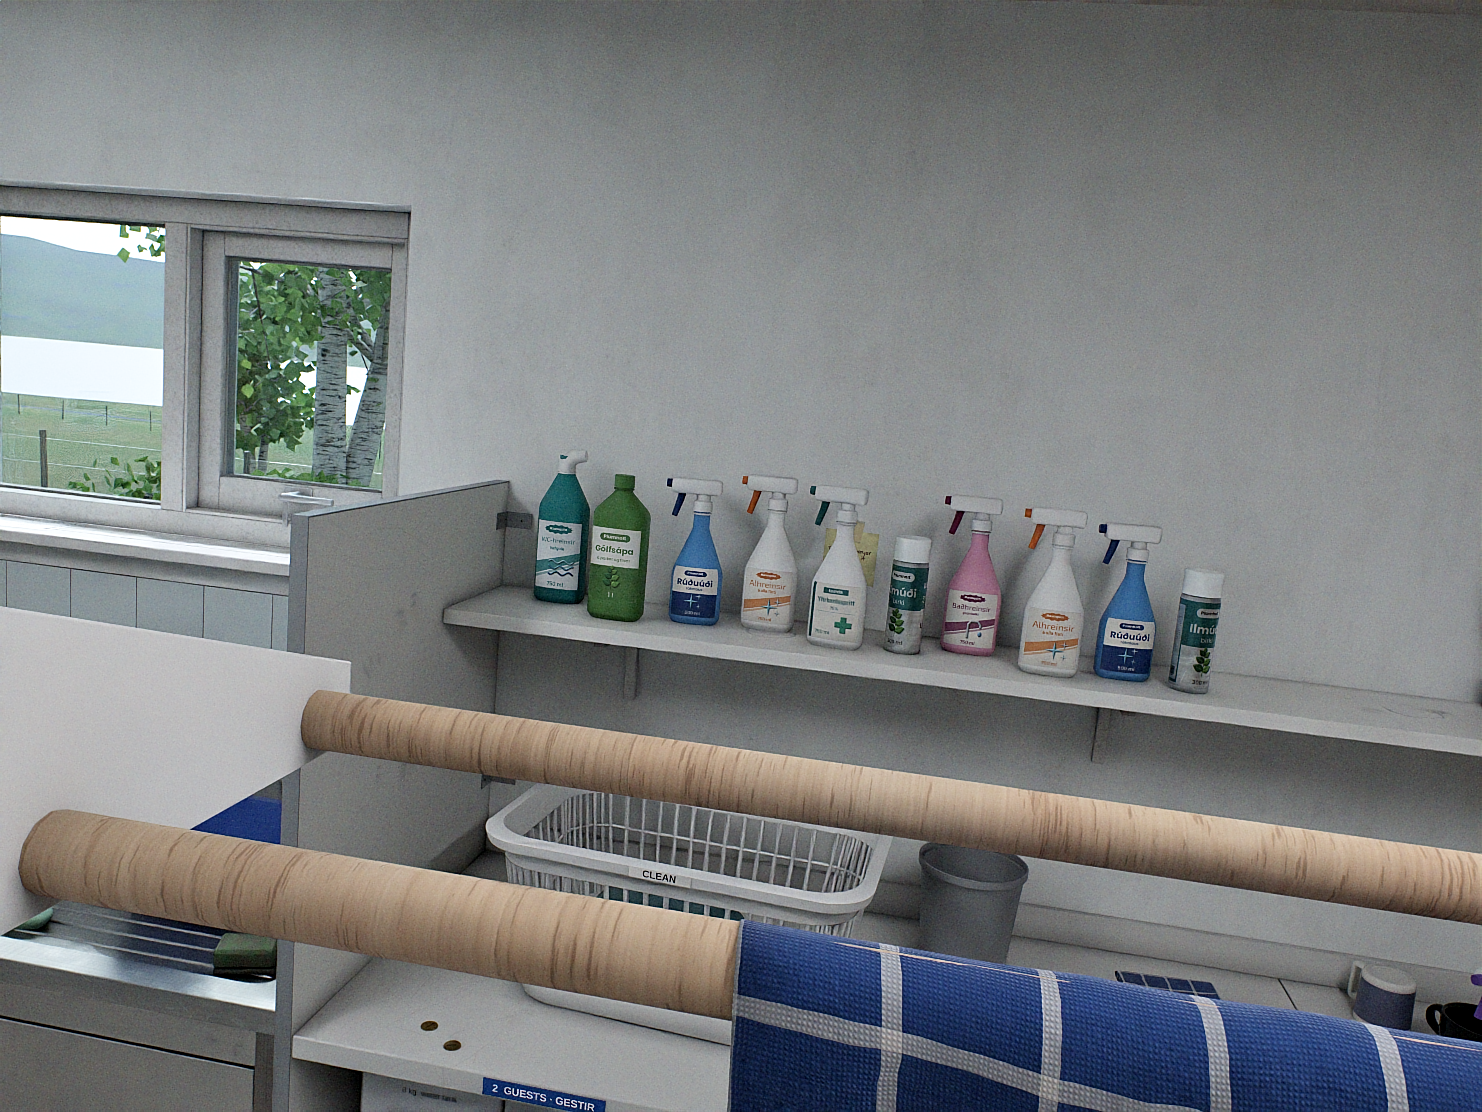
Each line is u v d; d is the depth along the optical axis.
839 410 2.045
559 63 2.056
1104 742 2.014
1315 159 1.858
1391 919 1.987
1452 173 1.825
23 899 0.293
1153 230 1.915
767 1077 0.255
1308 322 1.890
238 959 1.787
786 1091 0.255
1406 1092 0.235
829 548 2.079
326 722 0.415
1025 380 1.982
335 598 1.580
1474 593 1.898
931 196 1.971
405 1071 1.569
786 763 0.393
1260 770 1.994
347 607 1.616
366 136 2.137
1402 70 1.819
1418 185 1.836
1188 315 1.922
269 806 2.146
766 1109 0.256
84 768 0.310
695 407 2.091
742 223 2.034
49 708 0.294
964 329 1.989
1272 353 1.906
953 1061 0.250
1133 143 1.903
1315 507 1.924
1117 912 2.070
